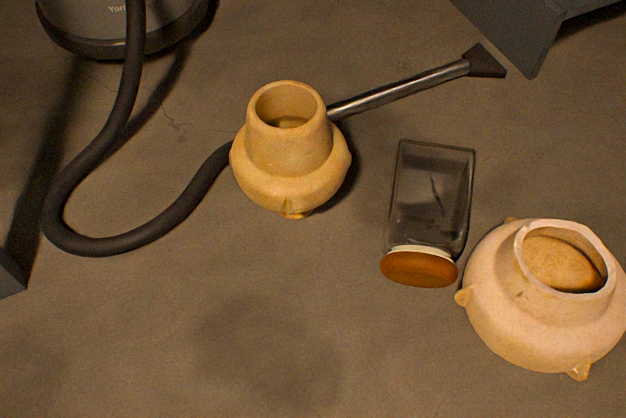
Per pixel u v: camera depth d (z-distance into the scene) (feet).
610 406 2.429
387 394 2.450
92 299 2.697
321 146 2.414
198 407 2.411
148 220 2.961
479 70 3.557
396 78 3.607
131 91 2.984
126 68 2.926
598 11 4.029
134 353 2.545
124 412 2.396
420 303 2.701
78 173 3.031
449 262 2.463
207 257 2.836
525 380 2.491
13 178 3.113
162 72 3.619
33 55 3.702
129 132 3.318
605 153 3.258
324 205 3.027
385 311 2.675
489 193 3.084
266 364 2.522
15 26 3.872
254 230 2.931
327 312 2.669
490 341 2.151
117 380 2.474
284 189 2.449
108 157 3.206
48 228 2.808
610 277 1.995
